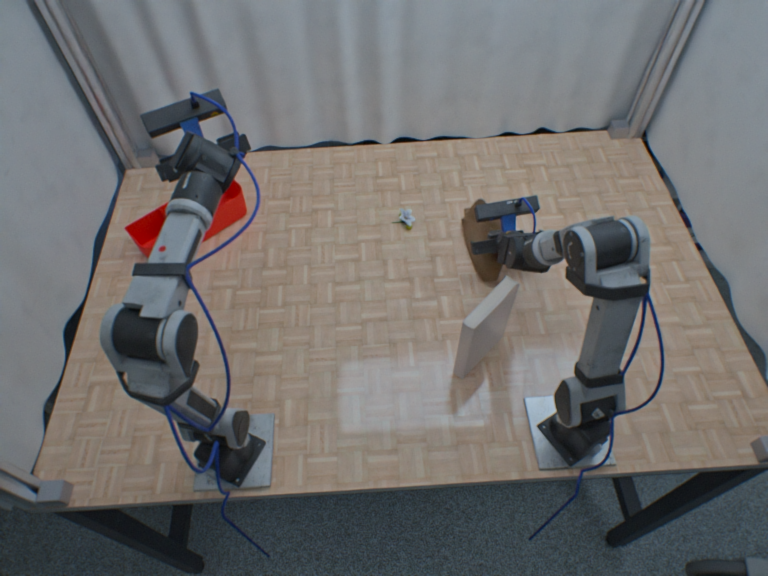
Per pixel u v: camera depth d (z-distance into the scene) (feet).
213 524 5.733
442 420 3.291
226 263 4.044
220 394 3.438
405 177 4.503
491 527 5.625
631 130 4.599
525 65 4.251
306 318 3.743
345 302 3.808
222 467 2.893
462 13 3.875
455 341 3.600
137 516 5.805
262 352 3.601
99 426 3.343
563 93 4.463
